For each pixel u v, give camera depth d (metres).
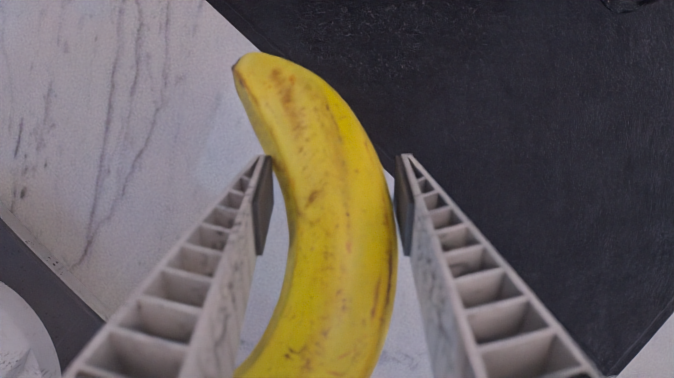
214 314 0.091
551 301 0.338
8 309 0.267
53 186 0.327
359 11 0.320
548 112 0.328
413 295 0.337
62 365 0.289
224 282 0.100
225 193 0.134
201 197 0.329
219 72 0.324
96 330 0.288
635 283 0.339
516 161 0.330
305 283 0.143
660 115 0.330
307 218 0.149
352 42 0.322
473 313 0.088
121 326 0.086
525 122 0.328
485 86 0.326
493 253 0.107
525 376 0.086
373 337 0.140
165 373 0.083
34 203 0.327
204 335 0.084
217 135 0.327
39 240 0.329
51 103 0.322
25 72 0.320
